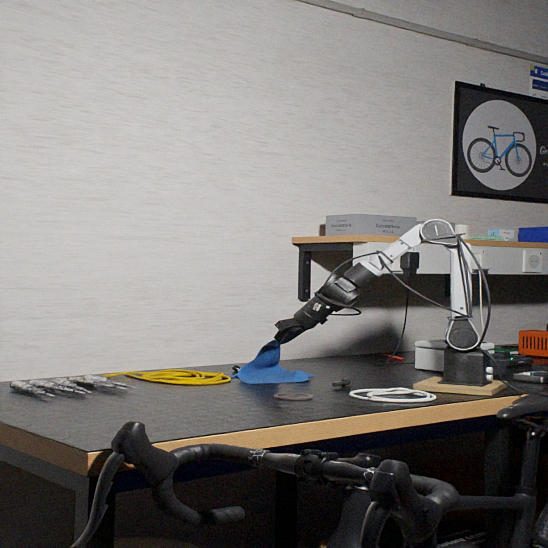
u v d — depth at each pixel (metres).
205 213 2.183
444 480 2.411
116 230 2.028
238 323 2.253
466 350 1.758
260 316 2.298
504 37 2.917
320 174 2.423
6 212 1.866
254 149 2.277
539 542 1.552
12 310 1.877
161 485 1.170
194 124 2.160
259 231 2.292
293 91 2.357
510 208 2.961
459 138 2.778
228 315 2.233
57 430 1.294
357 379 1.921
